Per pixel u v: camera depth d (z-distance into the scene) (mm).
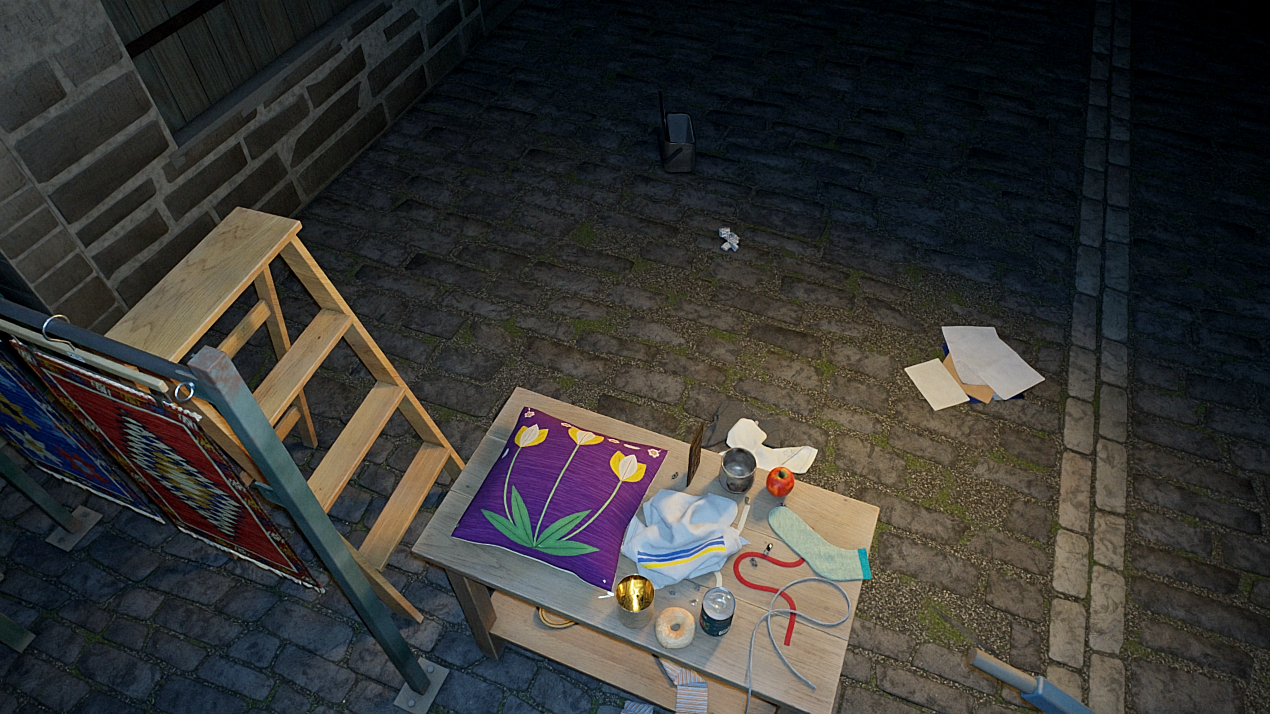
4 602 2427
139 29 2754
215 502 1692
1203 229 3529
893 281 3326
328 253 3450
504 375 3005
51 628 2373
